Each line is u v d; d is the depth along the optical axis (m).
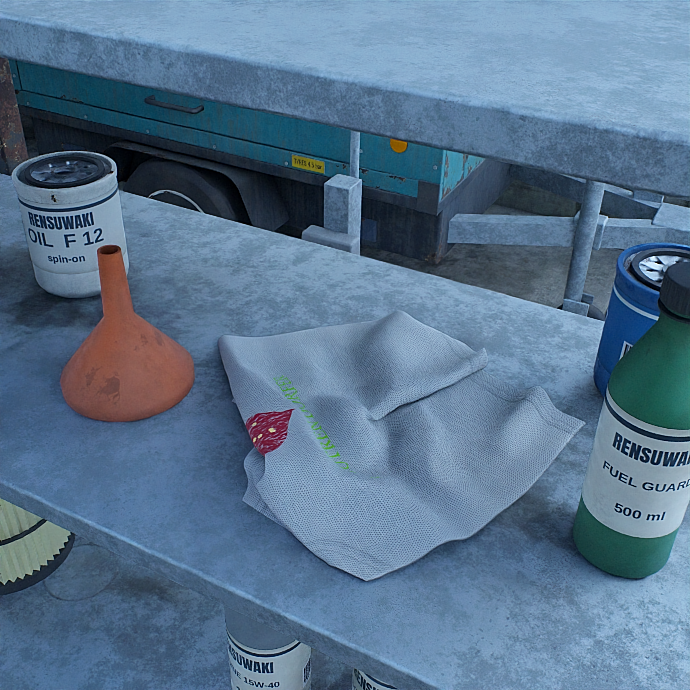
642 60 0.342
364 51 0.346
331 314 0.812
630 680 0.492
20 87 3.115
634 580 0.552
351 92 0.321
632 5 0.422
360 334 0.774
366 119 0.324
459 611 0.529
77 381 0.678
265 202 2.931
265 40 0.356
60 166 0.794
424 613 0.528
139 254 0.902
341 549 0.560
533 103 0.296
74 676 0.911
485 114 0.300
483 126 0.303
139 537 0.575
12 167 1.066
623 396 0.489
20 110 3.175
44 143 3.452
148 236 0.937
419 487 0.612
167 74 0.358
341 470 0.593
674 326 0.464
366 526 0.575
